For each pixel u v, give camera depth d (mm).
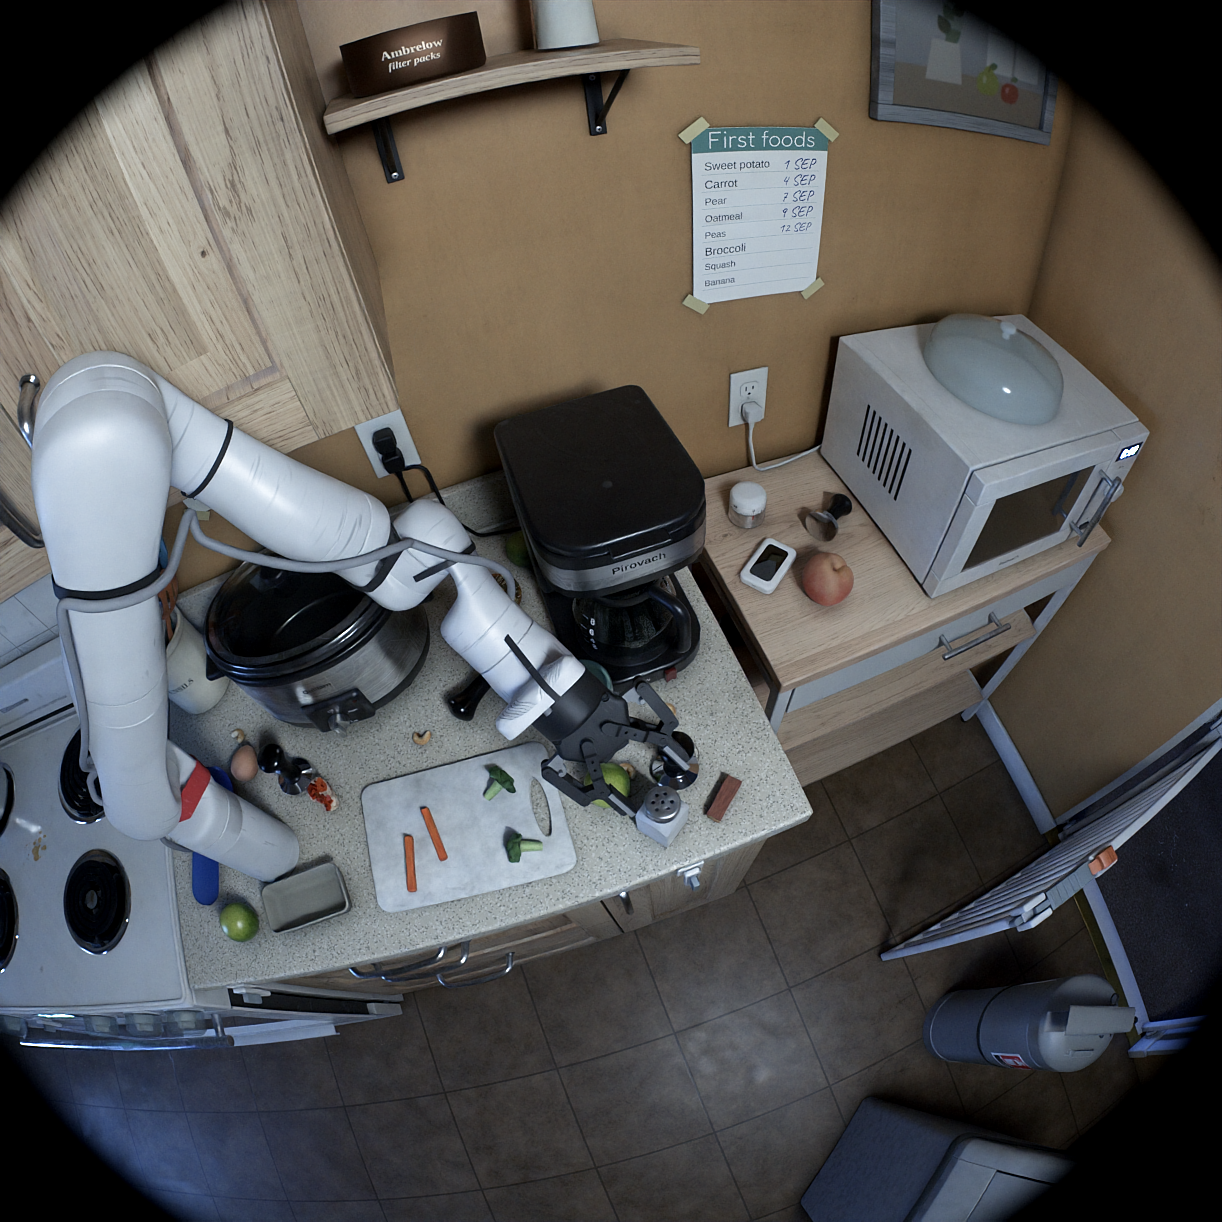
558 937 1158
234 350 388
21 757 914
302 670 747
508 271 725
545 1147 1205
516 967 1489
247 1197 1077
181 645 830
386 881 748
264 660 736
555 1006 1423
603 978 1454
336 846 788
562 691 536
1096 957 1227
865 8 467
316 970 698
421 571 544
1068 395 810
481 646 562
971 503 761
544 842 761
